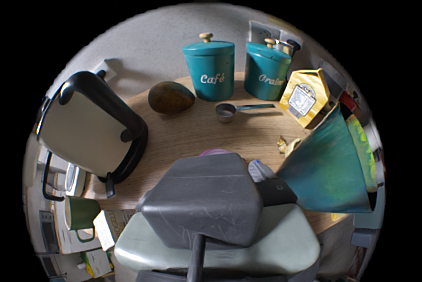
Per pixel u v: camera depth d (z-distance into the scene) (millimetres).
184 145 195
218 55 94
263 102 190
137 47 91
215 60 104
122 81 189
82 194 232
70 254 540
